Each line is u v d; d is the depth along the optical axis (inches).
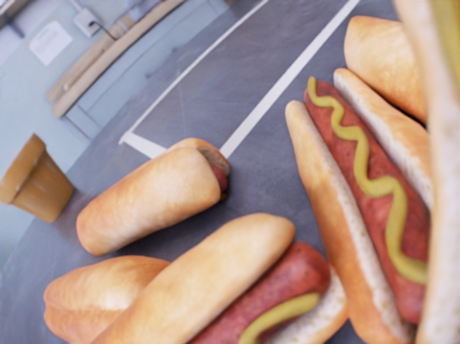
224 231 3.76
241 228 3.54
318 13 13.40
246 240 3.32
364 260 3.24
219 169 8.04
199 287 3.37
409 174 3.59
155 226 7.96
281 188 7.32
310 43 11.54
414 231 2.90
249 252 3.22
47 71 41.72
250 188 8.05
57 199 17.80
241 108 11.34
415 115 4.45
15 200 15.92
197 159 7.34
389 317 2.63
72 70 43.57
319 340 3.27
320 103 5.45
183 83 18.59
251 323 3.20
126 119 22.12
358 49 5.28
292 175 7.37
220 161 8.39
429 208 3.17
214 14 32.90
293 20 14.71
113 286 5.48
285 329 3.59
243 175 8.60
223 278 3.26
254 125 9.97
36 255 16.88
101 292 5.64
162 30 30.21
